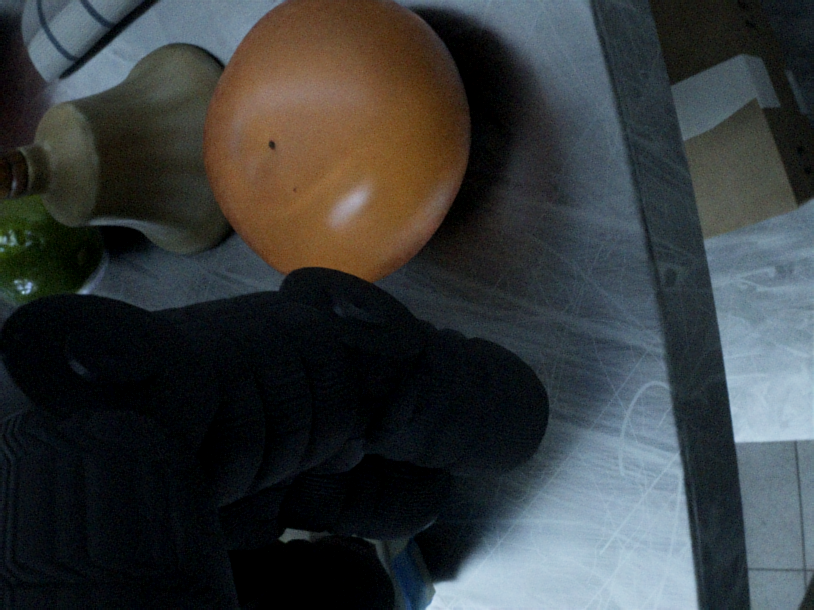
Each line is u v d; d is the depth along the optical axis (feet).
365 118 0.624
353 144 0.628
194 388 0.173
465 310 0.794
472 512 0.849
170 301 1.093
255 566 0.297
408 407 0.240
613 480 0.734
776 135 2.086
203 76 0.913
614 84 0.650
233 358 0.191
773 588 3.670
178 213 0.942
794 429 2.825
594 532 0.760
